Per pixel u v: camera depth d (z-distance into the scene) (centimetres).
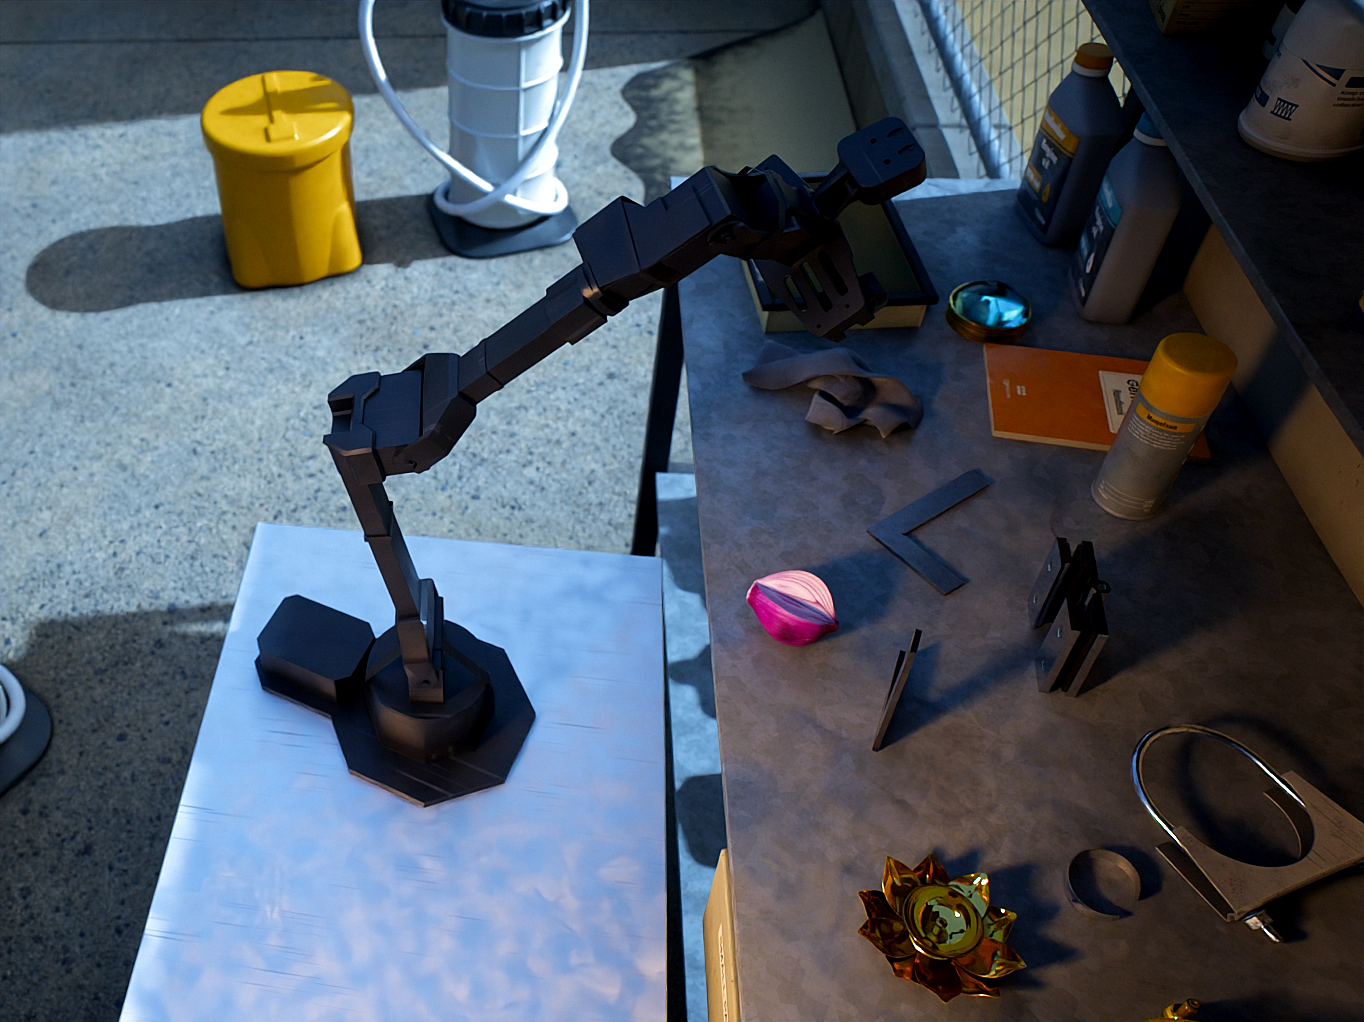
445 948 118.5
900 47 305.1
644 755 130.4
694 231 88.3
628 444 262.5
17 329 311.1
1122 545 128.5
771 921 105.5
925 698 118.6
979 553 129.7
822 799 112.7
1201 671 117.5
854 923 104.6
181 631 240.1
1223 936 101.1
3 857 210.9
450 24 282.3
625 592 145.2
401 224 325.6
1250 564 125.3
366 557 152.7
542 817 126.8
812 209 91.4
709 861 167.1
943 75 294.5
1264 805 108.1
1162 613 122.3
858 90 333.4
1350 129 102.0
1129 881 104.6
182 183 349.8
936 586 126.9
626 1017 112.4
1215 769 110.7
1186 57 117.5
